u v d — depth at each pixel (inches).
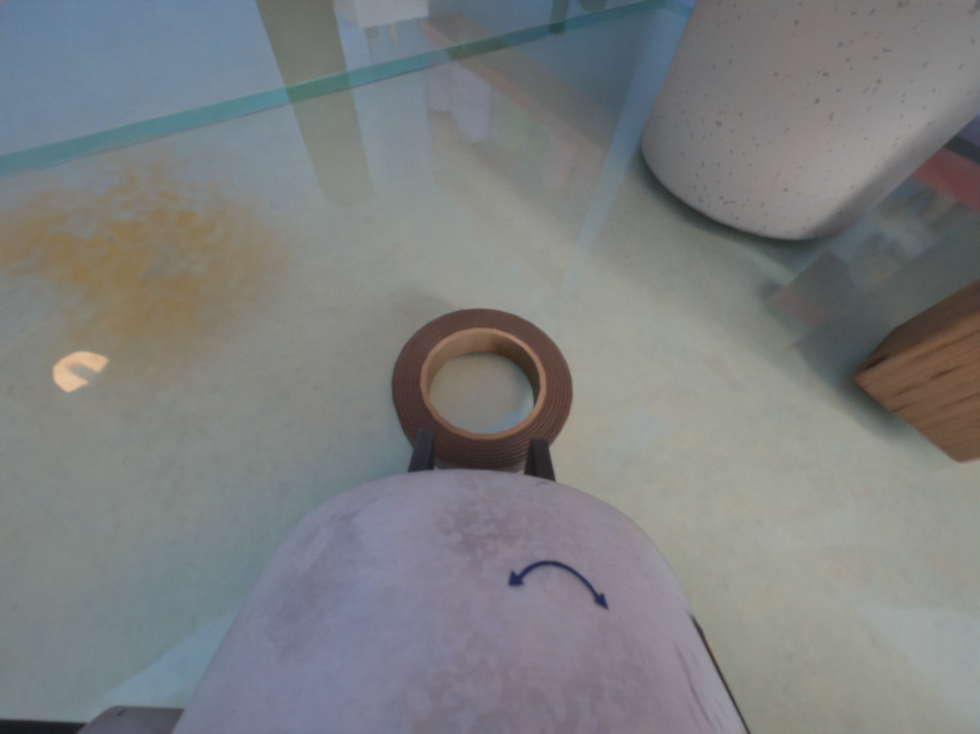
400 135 8.75
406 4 12.42
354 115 9.01
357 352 5.84
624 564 2.07
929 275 7.76
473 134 9.00
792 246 7.88
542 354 5.08
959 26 4.49
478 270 6.87
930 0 4.40
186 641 3.97
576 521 2.20
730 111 6.23
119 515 4.50
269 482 4.81
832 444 5.69
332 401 5.41
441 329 5.16
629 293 6.87
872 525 5.13
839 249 7.95
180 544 4.40
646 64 11.59
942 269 7.89
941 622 4.61
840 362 6.47
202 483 4.74
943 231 8.55
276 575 2.04
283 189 7.54
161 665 3.86
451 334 5.14
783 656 4.31
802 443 5.66
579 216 7.82
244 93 9.12
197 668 3.87
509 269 6.94
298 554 2.09
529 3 13.27
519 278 6.85
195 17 10.86
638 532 2.48
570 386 4.88
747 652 4.30
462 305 6.44
